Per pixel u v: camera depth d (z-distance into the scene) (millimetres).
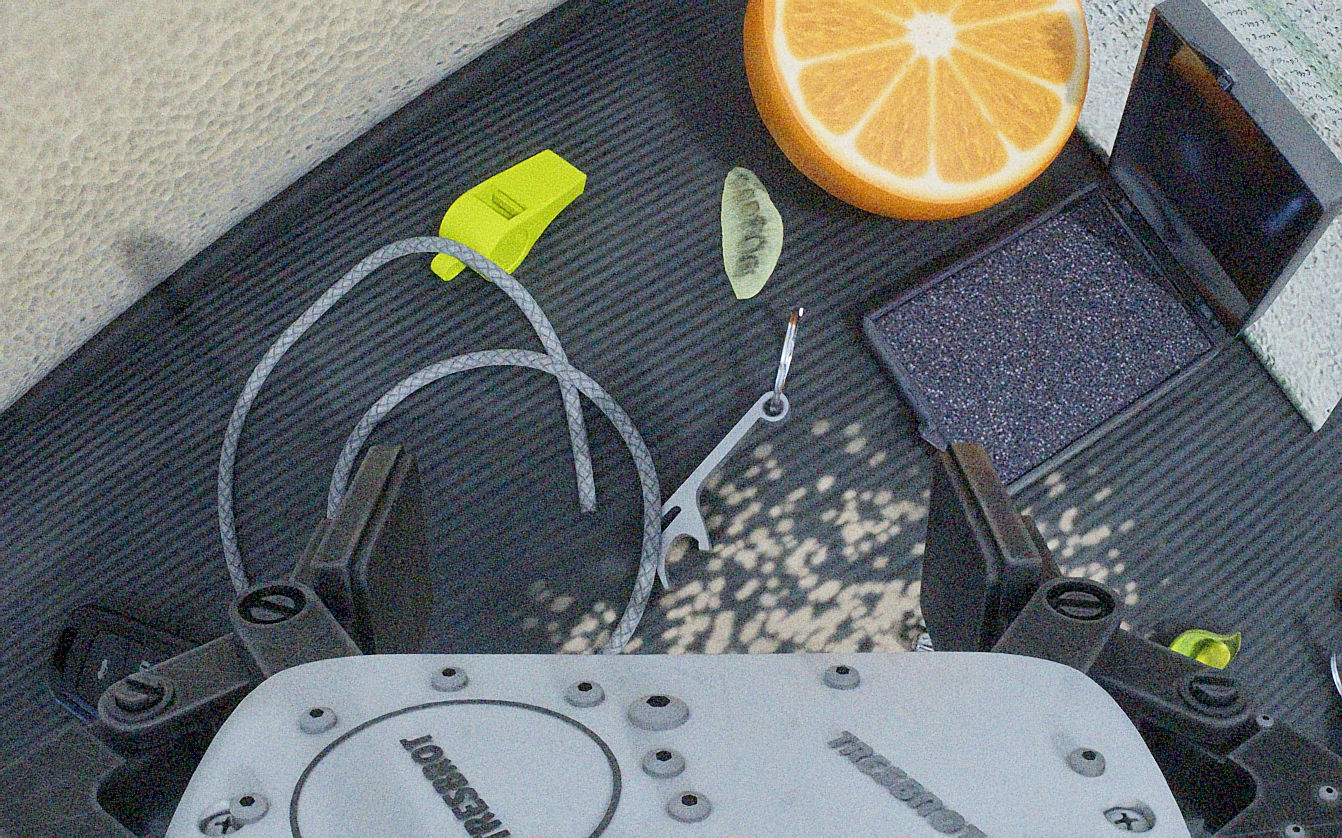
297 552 336
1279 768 121
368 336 357
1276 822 113
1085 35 300
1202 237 321
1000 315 329
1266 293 280
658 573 320
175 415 354
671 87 377
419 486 187
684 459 335
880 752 105
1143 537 316
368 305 360
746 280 349
